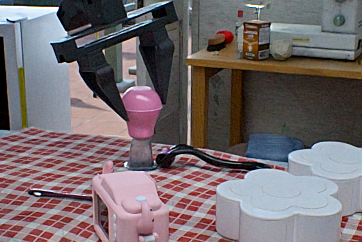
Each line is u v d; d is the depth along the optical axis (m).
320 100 2.457
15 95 2.085
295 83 2.475
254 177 0.650
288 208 0.581
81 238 0.617
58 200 0.703
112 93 0.741
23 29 2.085
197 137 2.138
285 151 2.016
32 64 2.170
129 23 8.173
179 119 2.618
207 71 2.089
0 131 0.943
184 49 2.548
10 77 2.070
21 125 2.112
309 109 2.481
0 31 2.033
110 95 0.740
